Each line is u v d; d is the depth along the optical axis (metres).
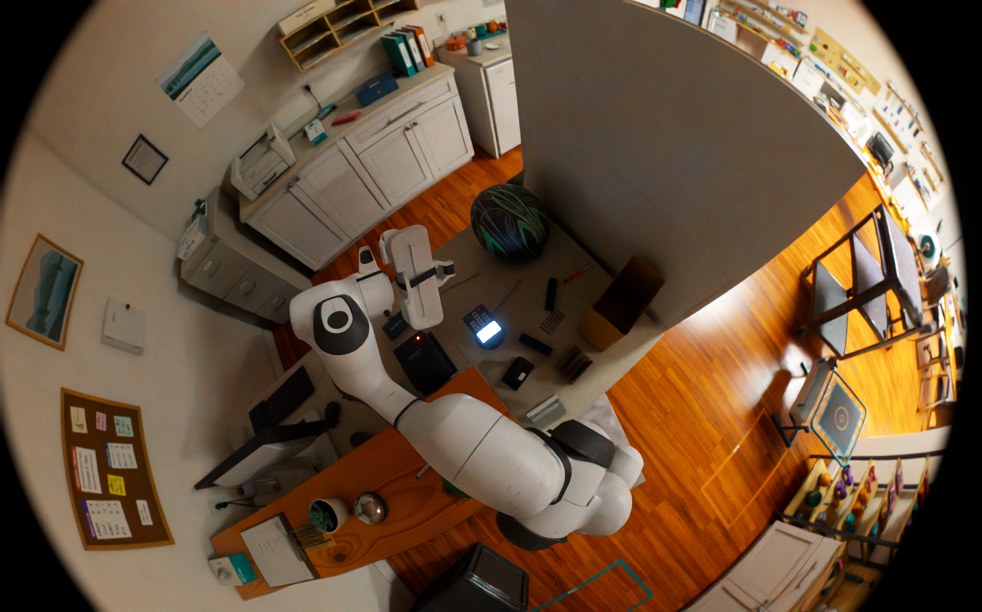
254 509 0.905
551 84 0.596
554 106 0.656
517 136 2.114
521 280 1.028
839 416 0.721
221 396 1.196
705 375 1.401
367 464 0.590
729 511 1.049
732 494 1.088
